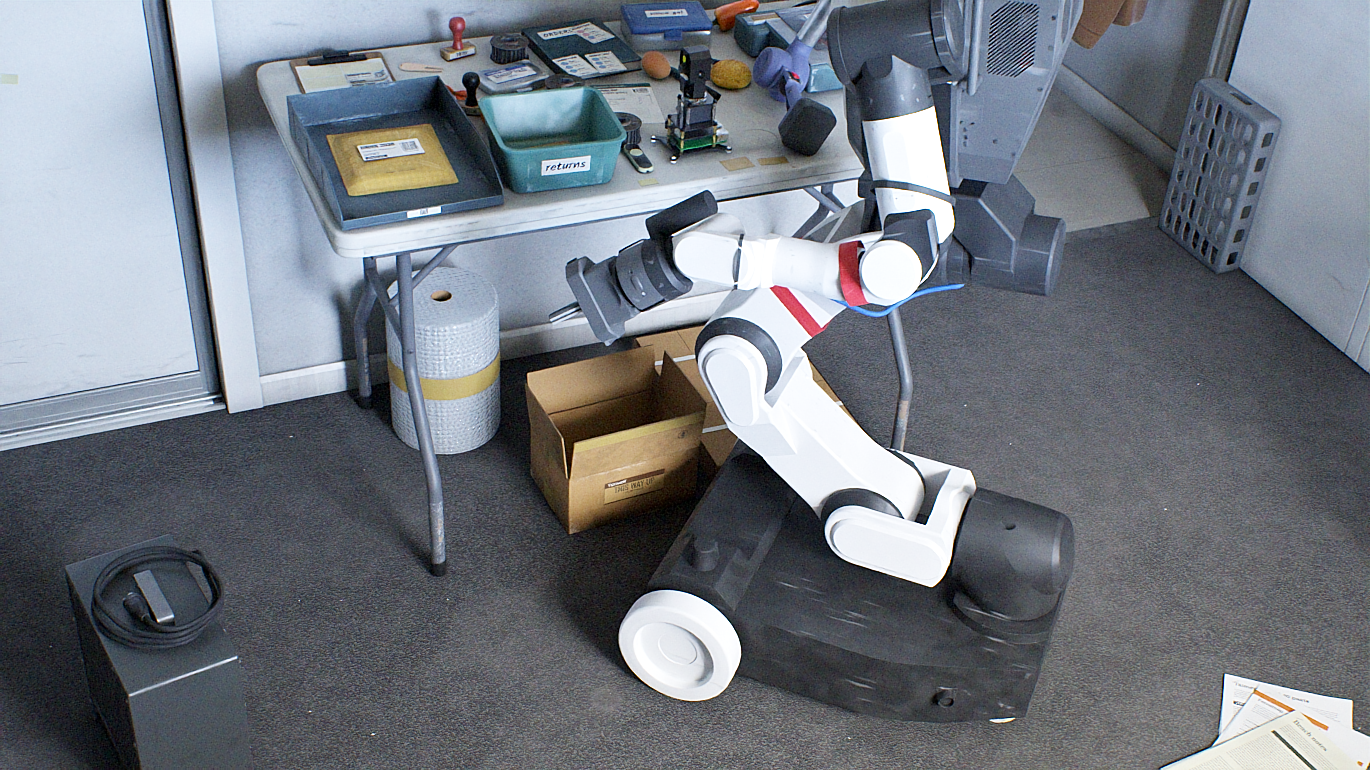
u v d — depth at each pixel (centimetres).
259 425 325.6
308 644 279.6
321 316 325.3
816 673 267.7
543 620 287.4
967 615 267.1
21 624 279.3
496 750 263.6
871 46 199.3
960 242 234.3
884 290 207.1
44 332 310.5
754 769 263.6
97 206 300.1
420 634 283.0
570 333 350.7
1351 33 346.8
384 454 320.8
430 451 282.3
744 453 293.6
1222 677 286.1
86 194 297.9
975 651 263.6
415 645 280.8
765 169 267.0
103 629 236.9
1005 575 261.5
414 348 280.0
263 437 322.8
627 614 268.6
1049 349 363.0
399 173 254.7
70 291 307.7
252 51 288.2
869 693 265.9
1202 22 408.1
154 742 236.4
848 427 269.8
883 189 205.5
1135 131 439.0
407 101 272.5
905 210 204.7
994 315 372.6
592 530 306.8
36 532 297.5
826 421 266.9
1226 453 336.9
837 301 242.4
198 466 314.7
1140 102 436.6
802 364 270.7
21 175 291.2
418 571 295.3
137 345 319.9
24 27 276.6
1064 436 338.3
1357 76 347.6
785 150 272.4
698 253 214.5
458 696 272.2
